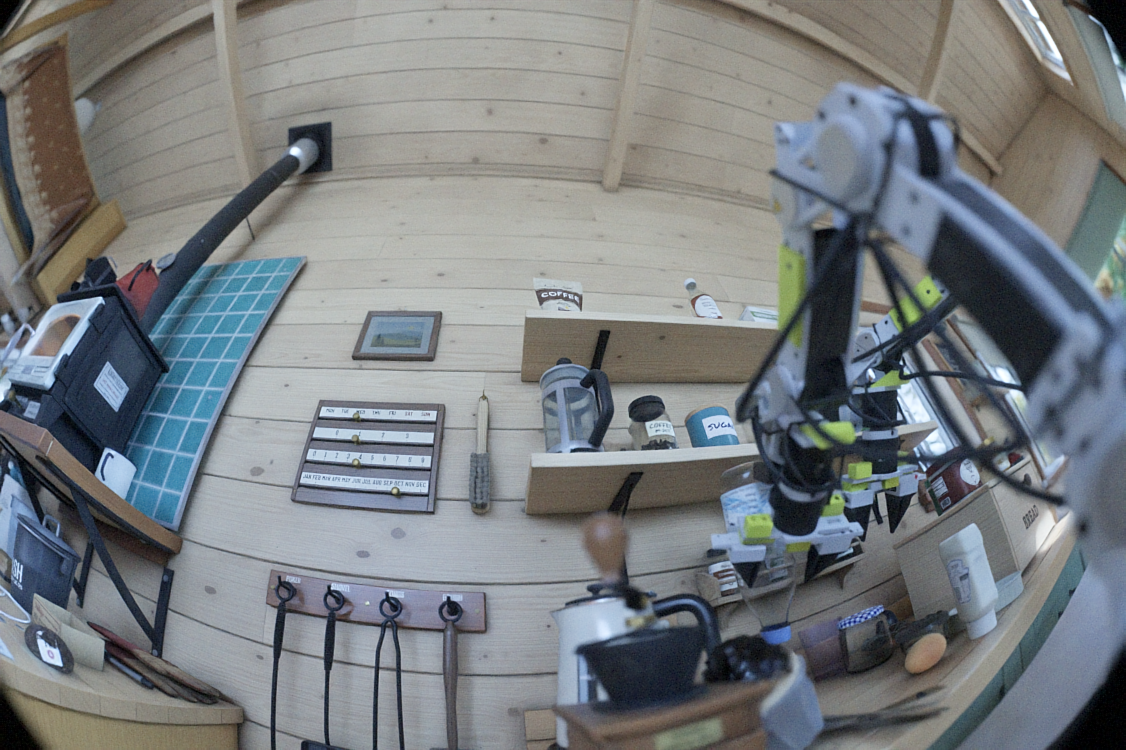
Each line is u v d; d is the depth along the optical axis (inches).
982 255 3.60
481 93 63.12
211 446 27.00
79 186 35.95
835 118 6.32
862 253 9.90
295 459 28.09
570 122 67.80
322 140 62.72
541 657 20.93
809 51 59.09
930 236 4.94
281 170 52.49
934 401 5.97
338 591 20.35
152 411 26.22
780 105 66.72
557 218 60.30
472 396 34.94
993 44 31.40
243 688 14.77
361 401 32.29
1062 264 2.54
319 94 57.74
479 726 17.17
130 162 51.31
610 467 22.81
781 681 8.33
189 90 48.28
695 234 62.55
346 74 56.74
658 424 25.67
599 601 15.67
